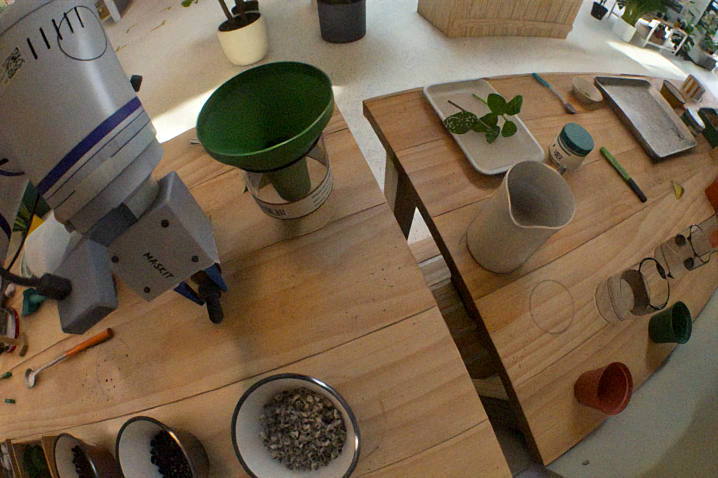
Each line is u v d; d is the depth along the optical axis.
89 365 0.251
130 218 0.157
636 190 0.417
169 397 0.249
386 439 0.247
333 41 1.835
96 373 0.248
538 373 0.324
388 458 0.241
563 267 0.371
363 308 0.289
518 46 1.968
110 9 2.432
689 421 0.165
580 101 0.504
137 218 0.169
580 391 0.299
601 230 0.394
